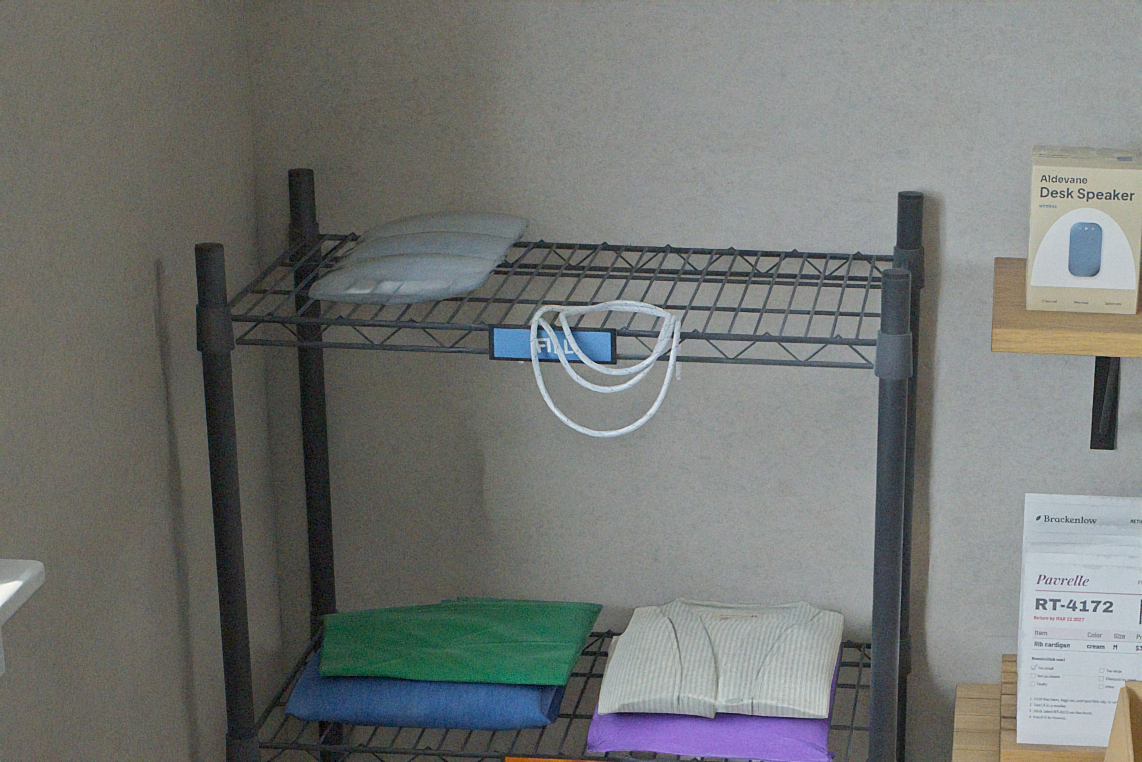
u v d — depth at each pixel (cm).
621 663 258.4
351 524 285.1
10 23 202.9
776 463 280.7
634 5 263.7
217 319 239.2
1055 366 275.5
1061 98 265.4
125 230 231.9
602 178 270.2
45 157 211.6
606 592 286.8
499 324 239.2
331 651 264.0
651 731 255.0
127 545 236.2
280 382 279.6
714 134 268.1
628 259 273.2
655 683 253.5
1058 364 275.5
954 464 279.9
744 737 254.2
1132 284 250.3
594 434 240.3
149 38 236.2
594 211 271.5
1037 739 260.4
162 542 246.3
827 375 276.9
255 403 275.7
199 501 257.4
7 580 198.4
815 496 281.8
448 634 266.7
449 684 258.5
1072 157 250.8
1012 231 270.5
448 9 264.6
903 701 286.3
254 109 269.1
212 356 240.6
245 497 273.4
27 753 213.4
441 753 255.5
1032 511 270.6
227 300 263.9
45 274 212.7
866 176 269.1
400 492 283.6
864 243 271.6
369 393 279.6
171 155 244.0
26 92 206.9
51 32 211.7
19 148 205.9
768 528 283.4
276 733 258.2
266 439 280.5
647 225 271.8
